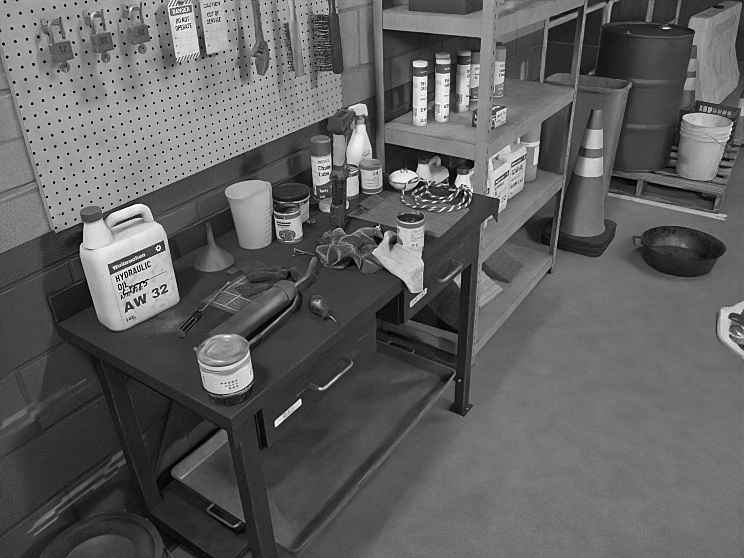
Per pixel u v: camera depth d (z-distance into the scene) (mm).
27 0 1232
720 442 2289
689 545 1922
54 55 1266
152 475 1818
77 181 1439
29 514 1591
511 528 2006
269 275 1630
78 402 1632
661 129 4068
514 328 2950
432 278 1866
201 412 1268
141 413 1829
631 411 2449
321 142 1985
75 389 1614
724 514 2015
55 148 1372
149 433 1877
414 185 2128
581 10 2734
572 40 8992
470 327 2280
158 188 1638
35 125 1320
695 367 2664
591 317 3009
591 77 3978
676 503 2062
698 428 2355
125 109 1492
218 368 1186
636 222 3874
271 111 1909
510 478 2184
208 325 1484
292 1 1761
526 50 3464
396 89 2487
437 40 2645
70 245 1493
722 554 1888
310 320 1492
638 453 2260
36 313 1465
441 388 2217
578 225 3529
